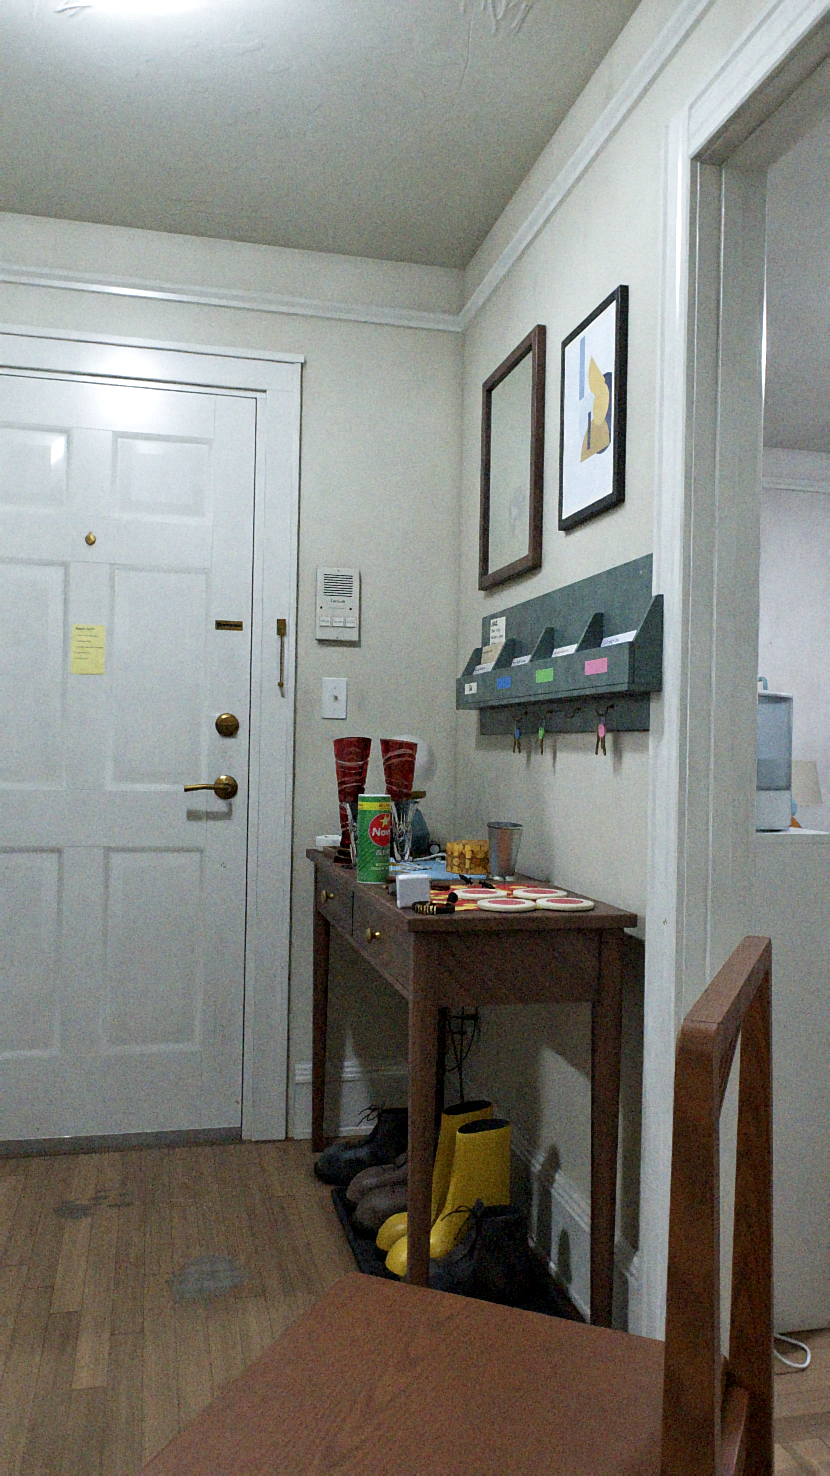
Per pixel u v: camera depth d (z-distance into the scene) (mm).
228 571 2978
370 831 2215
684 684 1771
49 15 2071
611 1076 1888
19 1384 1831
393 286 3085
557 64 2188
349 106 2345
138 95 2321
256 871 2997
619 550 2047
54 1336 1981
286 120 2403
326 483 3041
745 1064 1101
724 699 1769
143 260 2925
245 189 2704
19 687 2857
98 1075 2900
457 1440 976
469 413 3054
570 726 2236
